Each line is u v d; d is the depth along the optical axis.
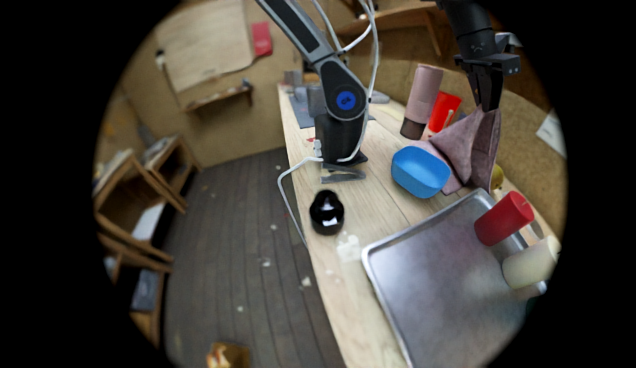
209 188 1.437
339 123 0.214
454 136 0.217
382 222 0.191
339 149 0.248
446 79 0.353
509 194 0.112
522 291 0.081
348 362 0.082
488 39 0.071
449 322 0.092
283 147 1.963
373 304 0.122
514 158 0.225
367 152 0.305
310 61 0.153
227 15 0.620
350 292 0.133
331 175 0.247
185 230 1.044
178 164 1.450
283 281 0.850
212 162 1.684
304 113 0.469
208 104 1.170
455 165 0.230
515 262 0.096
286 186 1.451
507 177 0.255
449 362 0.061
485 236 0.142
